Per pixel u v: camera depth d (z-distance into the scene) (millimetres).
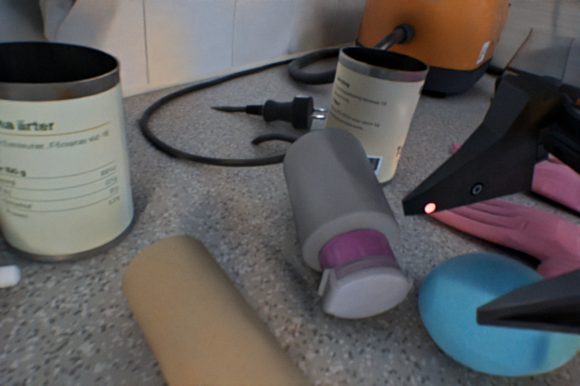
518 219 307
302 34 702
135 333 194
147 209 278
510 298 138
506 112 188
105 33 399
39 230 211
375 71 293
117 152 220
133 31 424
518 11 826
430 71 586
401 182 368
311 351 201
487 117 197
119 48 419
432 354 210
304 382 143
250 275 239
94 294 210
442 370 202
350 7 811
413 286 252
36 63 228
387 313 230
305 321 216
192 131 394
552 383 206
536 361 176
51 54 229
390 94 301
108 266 228
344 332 214
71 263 226
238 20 552
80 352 182
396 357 205
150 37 445
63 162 195
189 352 147
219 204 296
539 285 136
